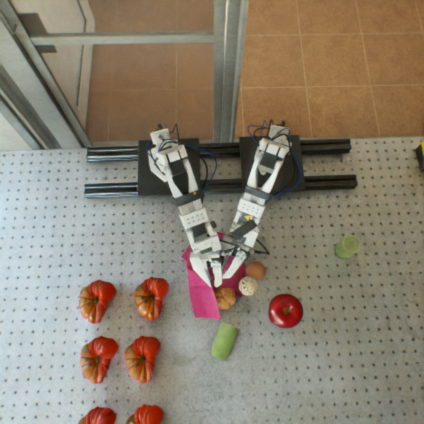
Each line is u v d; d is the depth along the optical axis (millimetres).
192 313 970
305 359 936
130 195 1057
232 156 1099
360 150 1112
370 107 2076
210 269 1000
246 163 1059
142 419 846
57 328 959
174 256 1016
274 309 913
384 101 2088
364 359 936
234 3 982
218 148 1086
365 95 2100
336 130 2032
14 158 1105
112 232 1036
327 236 1032
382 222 1044
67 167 1096
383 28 2242
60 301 980
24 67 1185
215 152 1077
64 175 1089
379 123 2045
